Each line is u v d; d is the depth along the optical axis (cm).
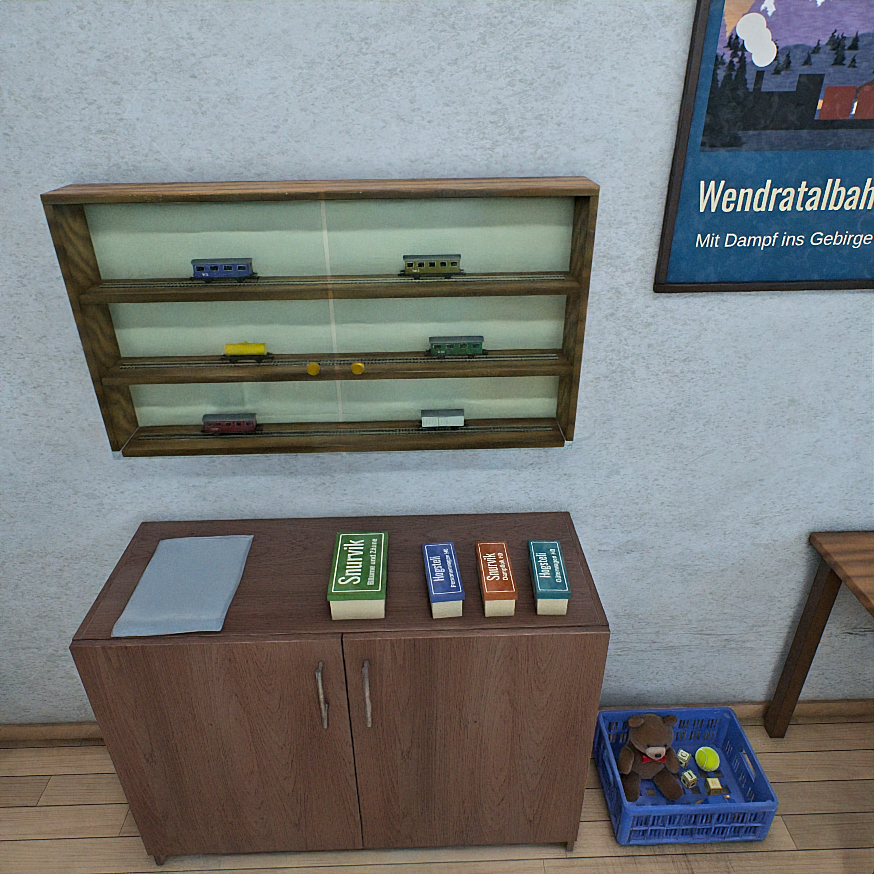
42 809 188.2
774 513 174.6
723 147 129.8
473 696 143.5
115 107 124.7
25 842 180.2
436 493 168.7
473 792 159.8
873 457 167.0
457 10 118.7
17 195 131.8
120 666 136.3
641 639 195.6
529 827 167.3
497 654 137.5
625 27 120.7
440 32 120.3
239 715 144.4
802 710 210.9
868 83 125.1
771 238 138.6
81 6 117.0
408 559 155.8
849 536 174.4
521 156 130.8
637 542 178.0
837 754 200.5
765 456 166.0
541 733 150.0
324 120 126.7
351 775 155.4
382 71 123.0
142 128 126.6
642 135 129.5
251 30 119.4
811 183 133.5
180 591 146.2
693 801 187.0
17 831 182.8
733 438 163.2
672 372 154.2
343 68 122.6
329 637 134.9
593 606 141.5
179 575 150.8
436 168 131.4
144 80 122.7
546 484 168.3
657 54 122.9
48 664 194.1
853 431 163.1
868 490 171.8
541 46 121.8
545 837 169.6
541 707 145.7
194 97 124.3
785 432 162.8
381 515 171.5
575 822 166.8
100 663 135.7
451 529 165.7
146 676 137.9
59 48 119.9
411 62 122.5
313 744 149.7
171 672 137.5
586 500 171.0
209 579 149.5
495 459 164.3
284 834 166.0
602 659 139.0
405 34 120.3
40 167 129.4
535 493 169.5
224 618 139.2
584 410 158.4
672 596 187.7
